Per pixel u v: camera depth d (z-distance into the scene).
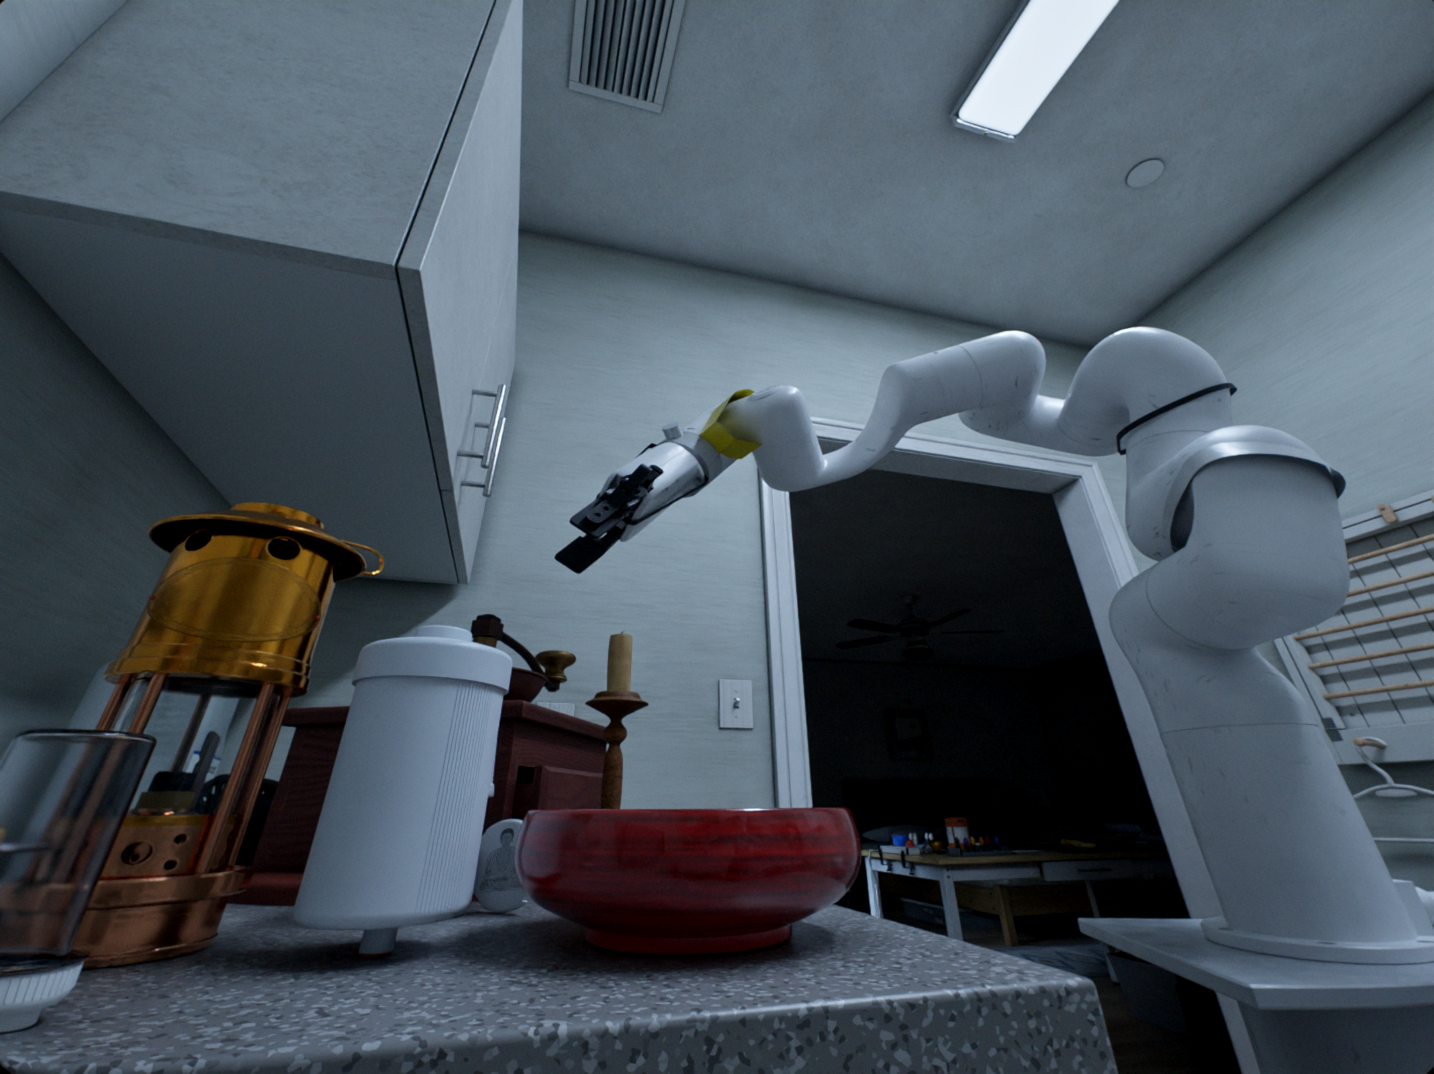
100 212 0.477
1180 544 0.545
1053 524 3.818
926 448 1.838
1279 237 1.812
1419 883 1.350
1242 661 0.490
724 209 1.796
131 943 0.232
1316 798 0.416
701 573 1.449
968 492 3.423
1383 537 1.484
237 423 0.735
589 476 1.497
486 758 0.276
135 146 0.514
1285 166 1.691
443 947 0.254
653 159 1.655
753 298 1.977
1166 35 1.402
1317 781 0.421
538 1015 0.169
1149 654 0.514
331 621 1.188
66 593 0.633
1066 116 1.561
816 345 1.945
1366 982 0.325
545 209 1.790
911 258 1.962
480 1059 0.153
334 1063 0.147
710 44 1.407
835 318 2.036
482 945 0.257
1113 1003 2.952
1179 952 0.397
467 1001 0.182
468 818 0.259
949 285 2.064
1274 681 0.466
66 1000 0.185
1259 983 0.328
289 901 0.372
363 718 0.262
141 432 0.710
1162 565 0.501
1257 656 0.500
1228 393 0.597
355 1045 0.150
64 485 0.610
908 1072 0.175
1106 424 0.676
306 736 0.485
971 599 5.171
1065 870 2.794
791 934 0.266
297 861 0.438
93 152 0.499
